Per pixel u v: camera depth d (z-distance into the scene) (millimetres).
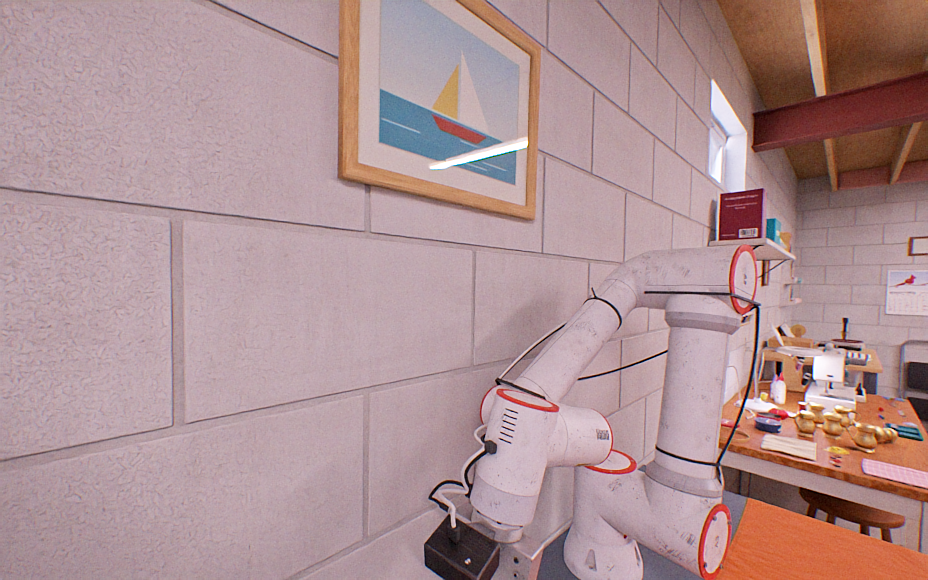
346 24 452
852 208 4026
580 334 676
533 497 450
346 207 480
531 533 799
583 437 497
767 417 1740
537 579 736
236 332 398
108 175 326
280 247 426
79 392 318
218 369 388
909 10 1704
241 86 393
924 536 1184
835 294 4126
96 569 329
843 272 4081
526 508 445
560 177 827
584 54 880
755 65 2140
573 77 850
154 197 348
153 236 348
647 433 1256
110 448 336
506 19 688
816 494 1708
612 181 1006
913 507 1205
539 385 615
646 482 676
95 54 317
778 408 1829
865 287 3969
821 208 4192
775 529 899
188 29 361
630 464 753
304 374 450
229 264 392
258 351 414
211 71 375
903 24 1794
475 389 661
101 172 323
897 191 3806
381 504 533
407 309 552
